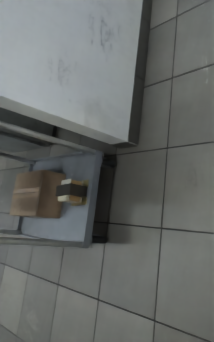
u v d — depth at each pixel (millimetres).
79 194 1407
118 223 1459
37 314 1719
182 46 1466
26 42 1159
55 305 1628
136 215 1390
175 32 1529
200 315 1060
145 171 1422
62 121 1269
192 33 1442
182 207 1228
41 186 1500
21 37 1148
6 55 1098
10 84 1095
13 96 1097
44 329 1640
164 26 1599
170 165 1327
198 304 1076
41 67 1190
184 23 1498
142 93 1569
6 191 2427
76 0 1353
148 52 1635
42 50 1203
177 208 1243
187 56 1426
